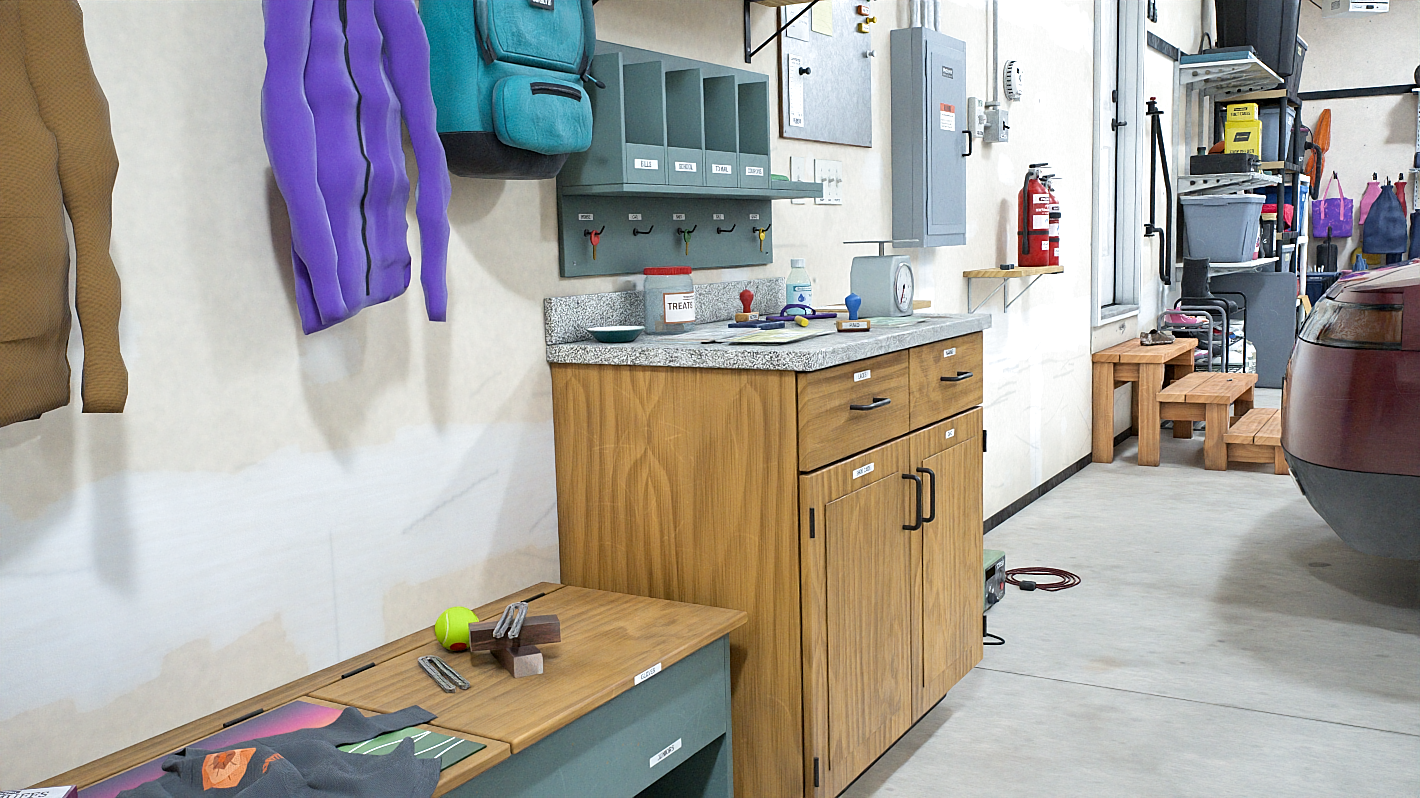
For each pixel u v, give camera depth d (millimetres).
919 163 3587
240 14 1681
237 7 1677
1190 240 7220
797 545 2073
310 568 1825
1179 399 5576
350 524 1888
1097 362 5755
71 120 1351
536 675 1795
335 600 1868
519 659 1786
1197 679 3011
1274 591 3711
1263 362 8252
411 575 2004
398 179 1793
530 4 1946
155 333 1591
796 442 2052
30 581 1463
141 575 1587
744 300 2691
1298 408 3472
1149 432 5675
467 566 2119
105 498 1540
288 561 1789
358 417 1893
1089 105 5539
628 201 2462
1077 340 5526
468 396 2104
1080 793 2422
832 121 3252
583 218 2337
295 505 1796
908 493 2437
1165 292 7177
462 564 2108
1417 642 3230
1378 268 3912
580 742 1737
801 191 2808
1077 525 4601
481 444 2137
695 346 2156
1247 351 7787
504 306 2174
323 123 1675
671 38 2597
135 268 1563
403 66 1792
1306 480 3465
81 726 1525
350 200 1697
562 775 1704
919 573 2507
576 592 2213
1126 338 6311
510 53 1915
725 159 2511
